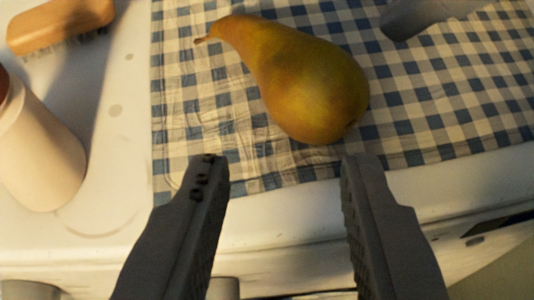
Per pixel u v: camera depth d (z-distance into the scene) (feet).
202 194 0.361
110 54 1.065
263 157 0.911
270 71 0.822
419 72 1.019
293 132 0.827
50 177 0.792
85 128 0.961
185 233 0.317
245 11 1.113
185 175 0.411
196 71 1.025
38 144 0.732
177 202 0.355
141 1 1.156
